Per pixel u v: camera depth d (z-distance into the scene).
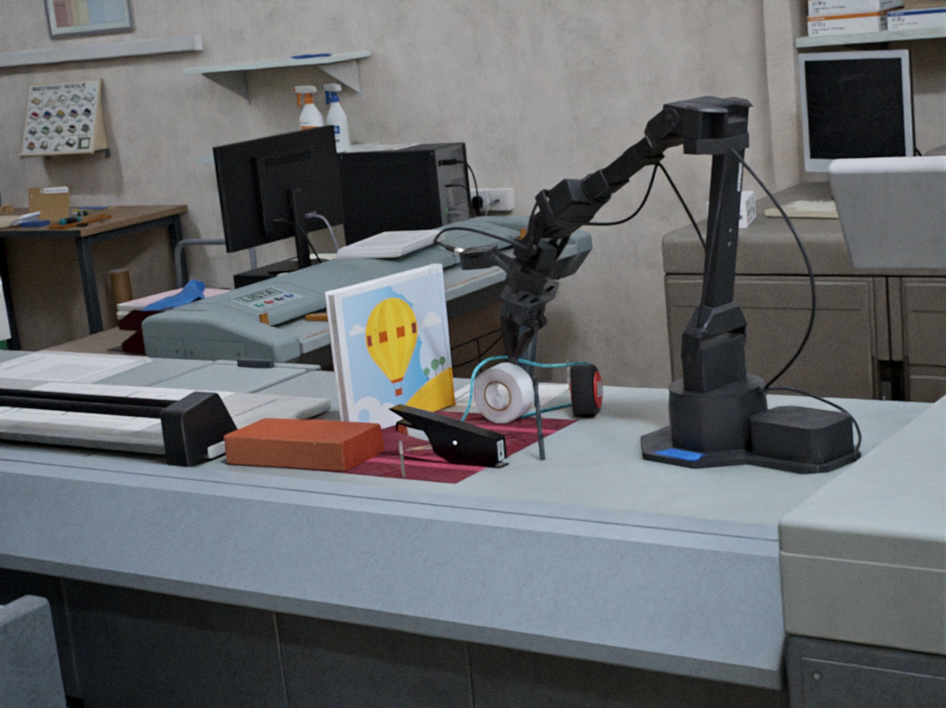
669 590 1.806
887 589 1.582
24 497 2.378
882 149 4.535
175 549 2.198
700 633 1.772
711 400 2.180
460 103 6.199
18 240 7.707
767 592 1.747
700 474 2.135
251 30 6.661
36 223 6.829
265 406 2.640
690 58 5.649
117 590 2.388
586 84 5.890
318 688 2.213
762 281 4.275
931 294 4.036
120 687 2.435
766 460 2.131
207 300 4.515
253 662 2.269
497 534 1.943
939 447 1.799
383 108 6.396
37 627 2.076
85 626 2.446
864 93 4.545
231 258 7.007
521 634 1.887
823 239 4.165
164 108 7.016
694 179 5.747
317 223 5.276
